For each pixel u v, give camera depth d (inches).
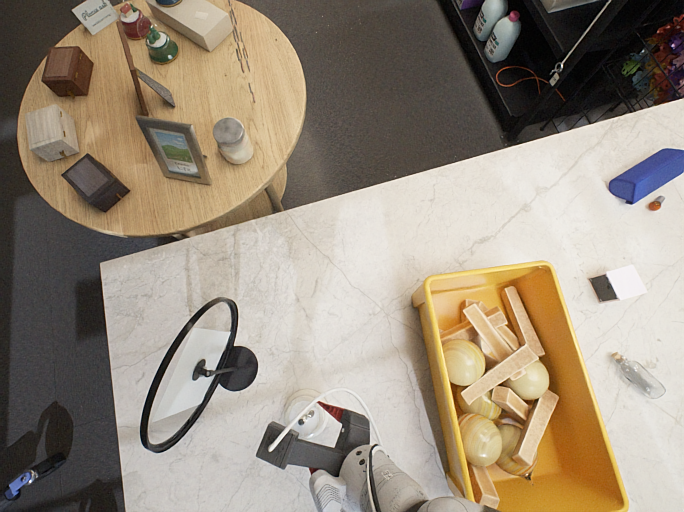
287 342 29.91
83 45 44.46
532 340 27.22
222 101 41.60
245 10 45.54
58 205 38.20
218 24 42.20
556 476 26.04
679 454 26.93
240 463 27.39
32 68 81.17
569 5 56.12
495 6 66.35
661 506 26.00
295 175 71.92
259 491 26.82
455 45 80.47
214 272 31.79
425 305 26.71
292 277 31.50
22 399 60.78
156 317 30.75
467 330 26.82
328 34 82.16
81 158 36.60
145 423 18.51
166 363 18.71
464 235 32.28
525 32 73.70
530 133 73.54
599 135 34.93
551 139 34.92
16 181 72.89
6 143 75.56
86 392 60.88
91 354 62.68
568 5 56.06
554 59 71.58
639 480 26.50
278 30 44.48
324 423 27.42
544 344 26.94
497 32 66.40
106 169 37.41
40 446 58.62
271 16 84.09
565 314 24.18
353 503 16.78
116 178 37.62
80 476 57.24
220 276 31.67
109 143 40.29
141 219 37.53
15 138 75.87
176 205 37.91
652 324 29.69
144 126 33.13
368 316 30.38
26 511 56.00
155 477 27.24
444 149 72.90
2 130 76.52
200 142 40.07
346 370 29.17
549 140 34.89
